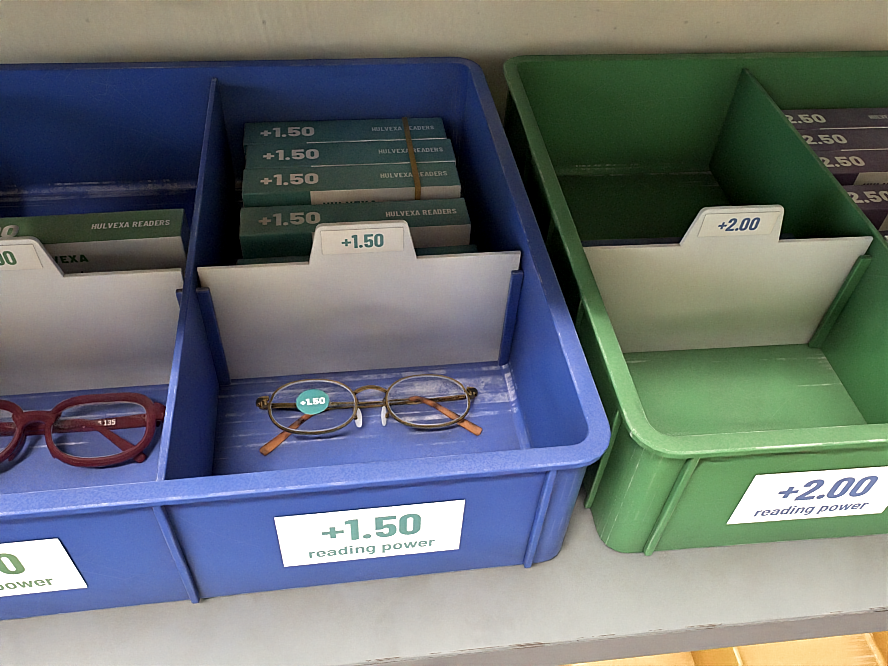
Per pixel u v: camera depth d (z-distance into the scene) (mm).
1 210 587
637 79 604
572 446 334
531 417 448
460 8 608
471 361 500
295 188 530
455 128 615
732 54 605
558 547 400
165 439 337
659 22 637
